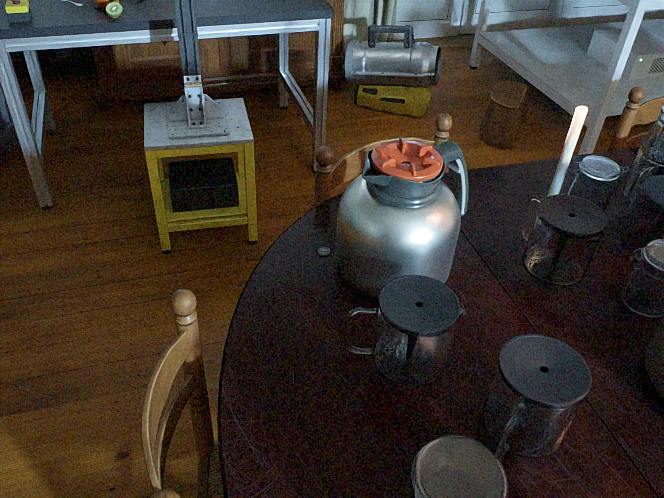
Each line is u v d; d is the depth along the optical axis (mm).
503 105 2987
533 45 3546
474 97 3512
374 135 3113
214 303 2138
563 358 842
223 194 2282
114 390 1837
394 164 997
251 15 2253
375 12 3647
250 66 3249
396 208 999
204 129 2109
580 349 1037
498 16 4232
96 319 2054
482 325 1069
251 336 1024
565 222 1088
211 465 1183
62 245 2337
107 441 1704
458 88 3595
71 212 2498
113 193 2615
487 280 1161
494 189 1404
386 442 881
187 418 1774
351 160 1403
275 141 3019
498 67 3864
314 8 2334
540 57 3410
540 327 1073
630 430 917
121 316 2070
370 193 1024
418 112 3246
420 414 920
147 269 2256
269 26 2321
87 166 2765
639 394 970
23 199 2550
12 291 2135
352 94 3465
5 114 2743
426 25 4129
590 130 2897
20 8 2054
